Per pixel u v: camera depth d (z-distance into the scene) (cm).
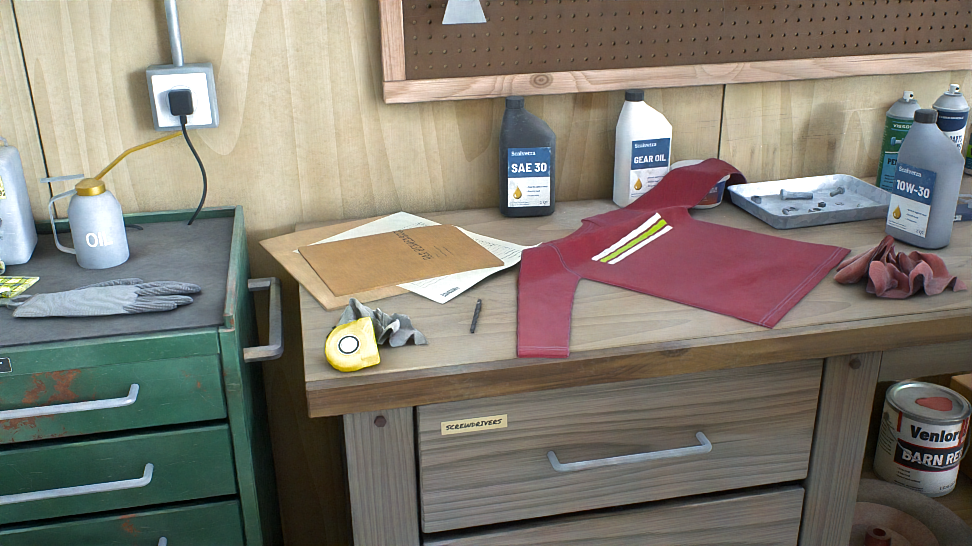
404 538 129.8
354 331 117.3
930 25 177.3
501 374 117.6
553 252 144.6
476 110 168.1
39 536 127.2
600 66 167.0
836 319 128.2
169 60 154.2
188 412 124.7
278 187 166.1
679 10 166.1
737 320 128.3
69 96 153.1
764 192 176.5
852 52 176.1
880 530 177.6
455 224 166.1
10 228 138.8
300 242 157.6
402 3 155.8
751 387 131.8
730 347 123.3
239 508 132.3
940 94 186.4
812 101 181.2
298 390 182.3
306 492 191.7
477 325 128.0
